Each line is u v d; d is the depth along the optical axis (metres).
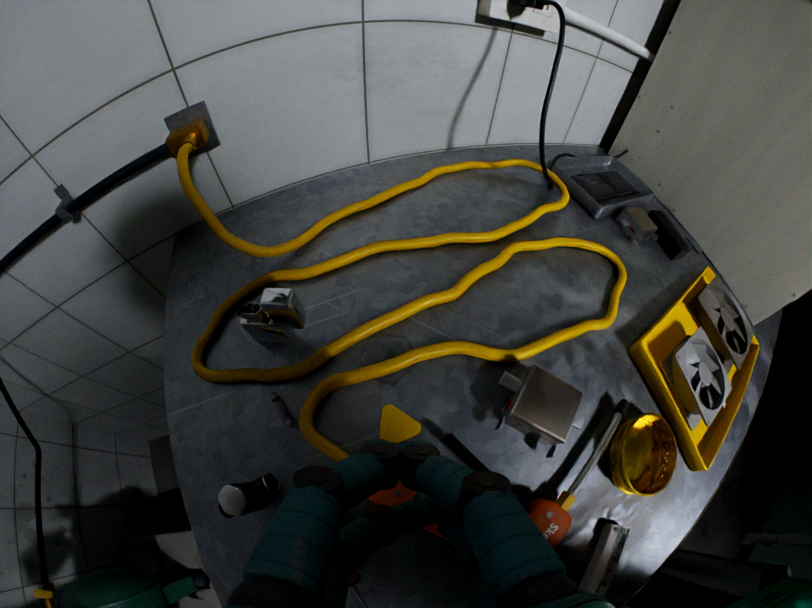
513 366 0.229
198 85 0.160
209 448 0.172
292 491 0.070
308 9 0.149
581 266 0.290
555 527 0.144
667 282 0.297
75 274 0.205
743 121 0.183
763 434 0.871
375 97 0.272
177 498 0.677
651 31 0.230
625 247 0.318
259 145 0.258
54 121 0.081
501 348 0.236
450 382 0.219
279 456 0.180
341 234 0.286
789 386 1.043
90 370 0.338
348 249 0.277
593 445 0.196
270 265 0.263
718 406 0.184
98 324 0.288
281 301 0.163
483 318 0.249
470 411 0.209
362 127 0.304
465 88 0.300
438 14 0.195
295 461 0.179
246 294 0.237
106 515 0.381
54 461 0.292
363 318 0.241
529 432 0.191
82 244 0.189
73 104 0.086
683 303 0.279
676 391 0.213
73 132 0.103
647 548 0.143
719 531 0.635
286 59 0.187
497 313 0.252
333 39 0.188
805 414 0.817
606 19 0.215
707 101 0.220
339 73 0.227
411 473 0.103
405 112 0.307
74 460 0.363
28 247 0.120
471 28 0.219
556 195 0.354
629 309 0.267
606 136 0.471
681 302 0.279
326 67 0.214
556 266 0.286
